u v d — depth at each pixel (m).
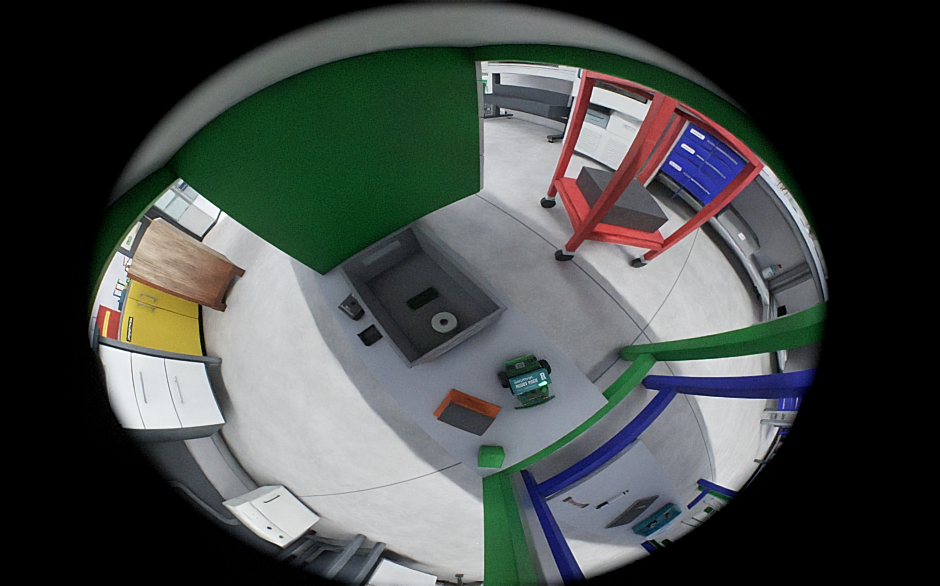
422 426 0.381
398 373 0.431
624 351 0.538
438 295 0.479
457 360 0.433
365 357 0.448
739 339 0.132
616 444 0.320
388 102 0.191
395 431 0.540
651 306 0.617
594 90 0.370
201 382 0.421
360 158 0.294
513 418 0.374
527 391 0.367
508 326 0.452
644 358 0.410
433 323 0.429
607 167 0.971
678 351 0.303
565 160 0.512
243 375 0.629
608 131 0.637
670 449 0.345
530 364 0.387
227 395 0.583
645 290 0.643
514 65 0.482
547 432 0.352
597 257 0.710
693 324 0.557
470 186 0.561
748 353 0.105
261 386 0.608
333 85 0.102
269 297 0.768
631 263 0.690
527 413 0.376
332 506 0.350
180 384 0.279
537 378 0.351
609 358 0.572
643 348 0.453
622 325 0.607
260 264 0.861
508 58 0.090
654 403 0.361
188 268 0.462
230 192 0.168
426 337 0.449
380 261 0.474
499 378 0.410
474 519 0.343
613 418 0.485
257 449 0.464
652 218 0.419
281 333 0.695
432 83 0.174
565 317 0.639
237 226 1.112
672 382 0.367
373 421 0.555
